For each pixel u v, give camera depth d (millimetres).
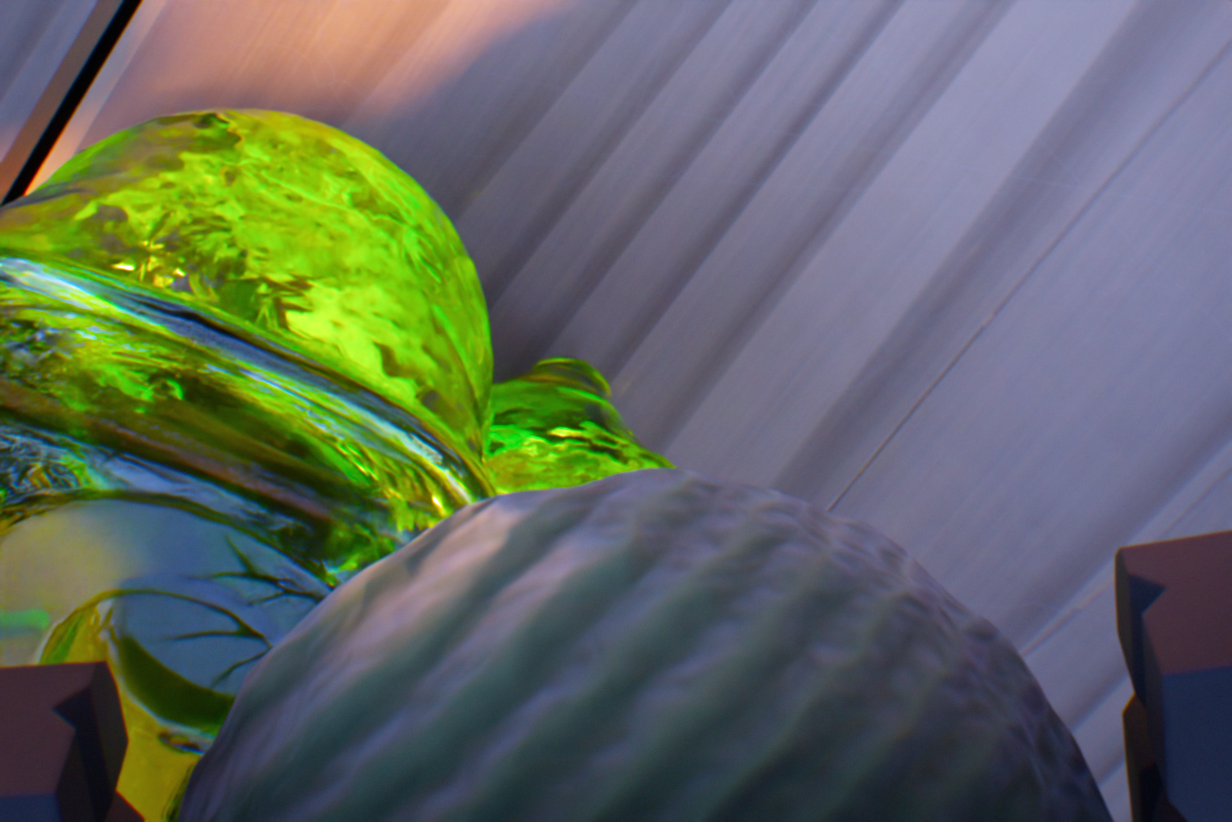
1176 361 302
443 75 302
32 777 151
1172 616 154
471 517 164
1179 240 297
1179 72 290
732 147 300
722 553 158
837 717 148
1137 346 302
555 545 159
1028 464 309
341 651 158
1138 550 161
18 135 312
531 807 144
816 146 299
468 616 155
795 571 157
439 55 301
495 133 303
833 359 307
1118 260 298
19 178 330
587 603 153
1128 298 300
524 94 301
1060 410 306
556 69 299
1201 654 150
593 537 158
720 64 297
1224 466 306
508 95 301
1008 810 149
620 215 305
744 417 312
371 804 148
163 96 307
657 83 298
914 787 147
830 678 150
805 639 152
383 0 299
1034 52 291
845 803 145
